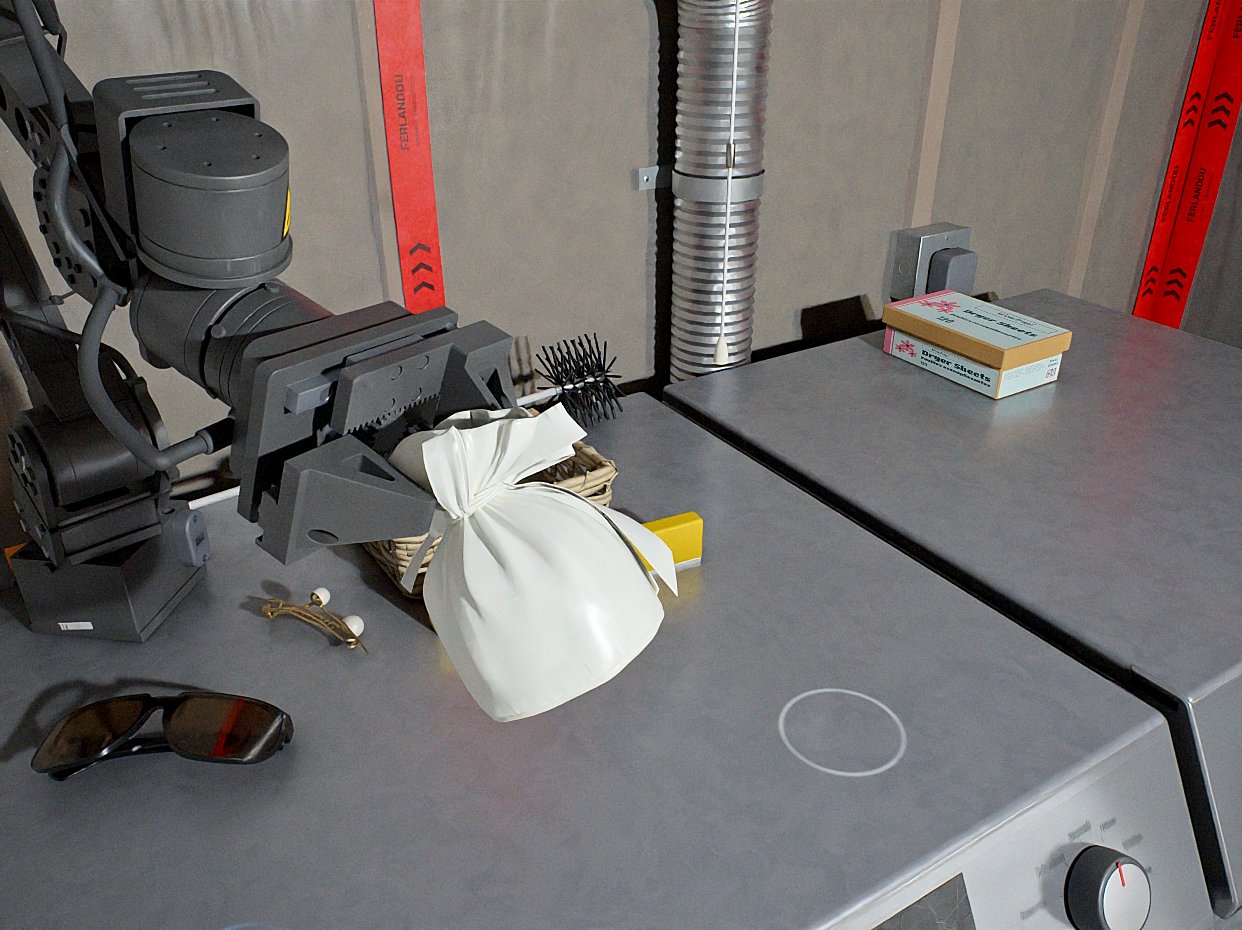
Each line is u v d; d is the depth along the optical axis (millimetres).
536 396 1036
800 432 1057
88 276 444
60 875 561
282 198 397
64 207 408
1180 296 1838
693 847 578
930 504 924
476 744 651
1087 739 655
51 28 521
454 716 675
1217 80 1692
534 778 625
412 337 412
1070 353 1255
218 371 407
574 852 575
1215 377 1187
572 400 1033
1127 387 1161
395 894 550
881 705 684
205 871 563
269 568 832
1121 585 809
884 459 1003
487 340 425
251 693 695
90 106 485
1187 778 705
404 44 975
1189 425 1071
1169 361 1231
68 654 733
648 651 735
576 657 360
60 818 597
